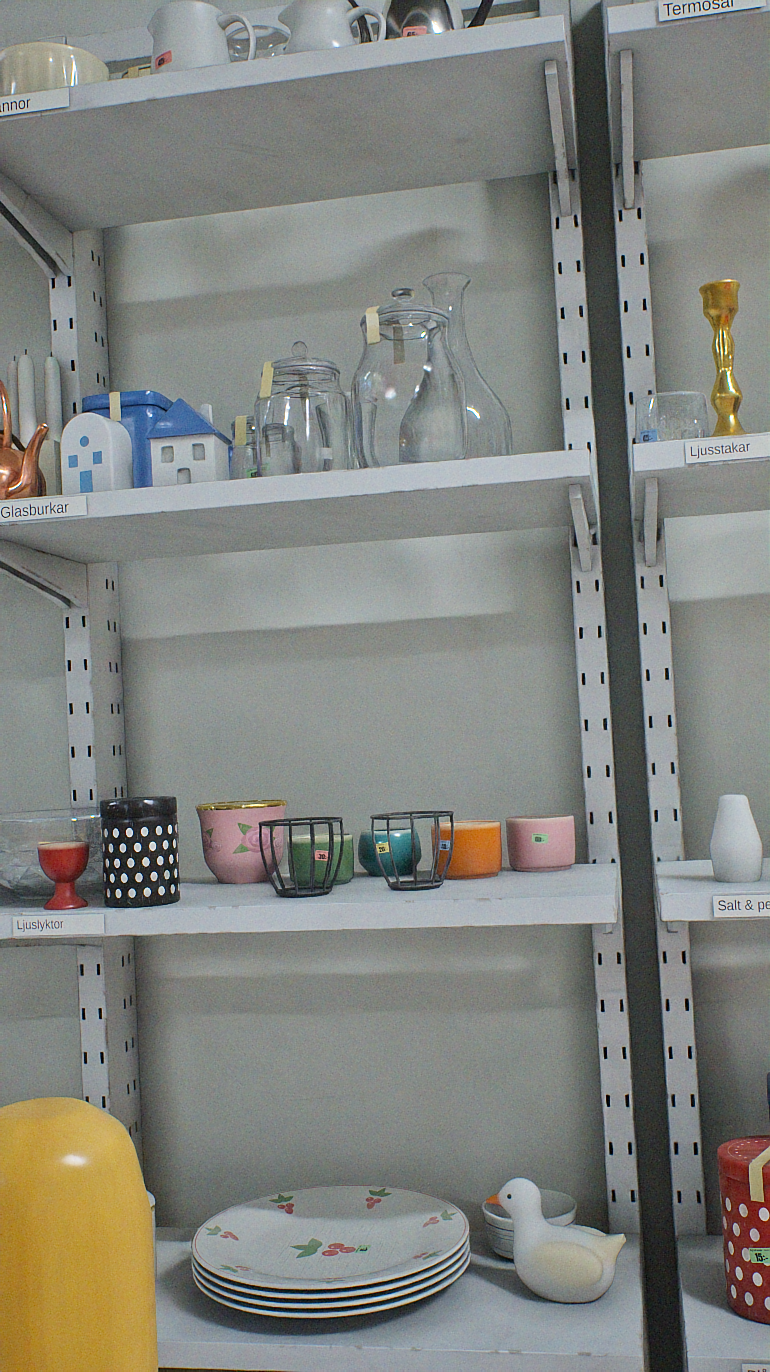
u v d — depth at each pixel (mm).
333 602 1615
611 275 1567
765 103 1345
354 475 1224
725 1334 1184
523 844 1396
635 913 1539
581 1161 1541
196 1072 1627
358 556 1611
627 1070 1438
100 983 1549
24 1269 224
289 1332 1233
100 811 1280
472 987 1570
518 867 1403
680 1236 1416
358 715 1605
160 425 1312
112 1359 229
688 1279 1305
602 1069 1443
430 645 1592
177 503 1254
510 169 1470
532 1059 1555
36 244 1536
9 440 1416
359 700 1605
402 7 1332
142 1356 235
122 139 1351
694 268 1550
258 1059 1614
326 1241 1368
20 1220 225
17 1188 226
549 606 1568
